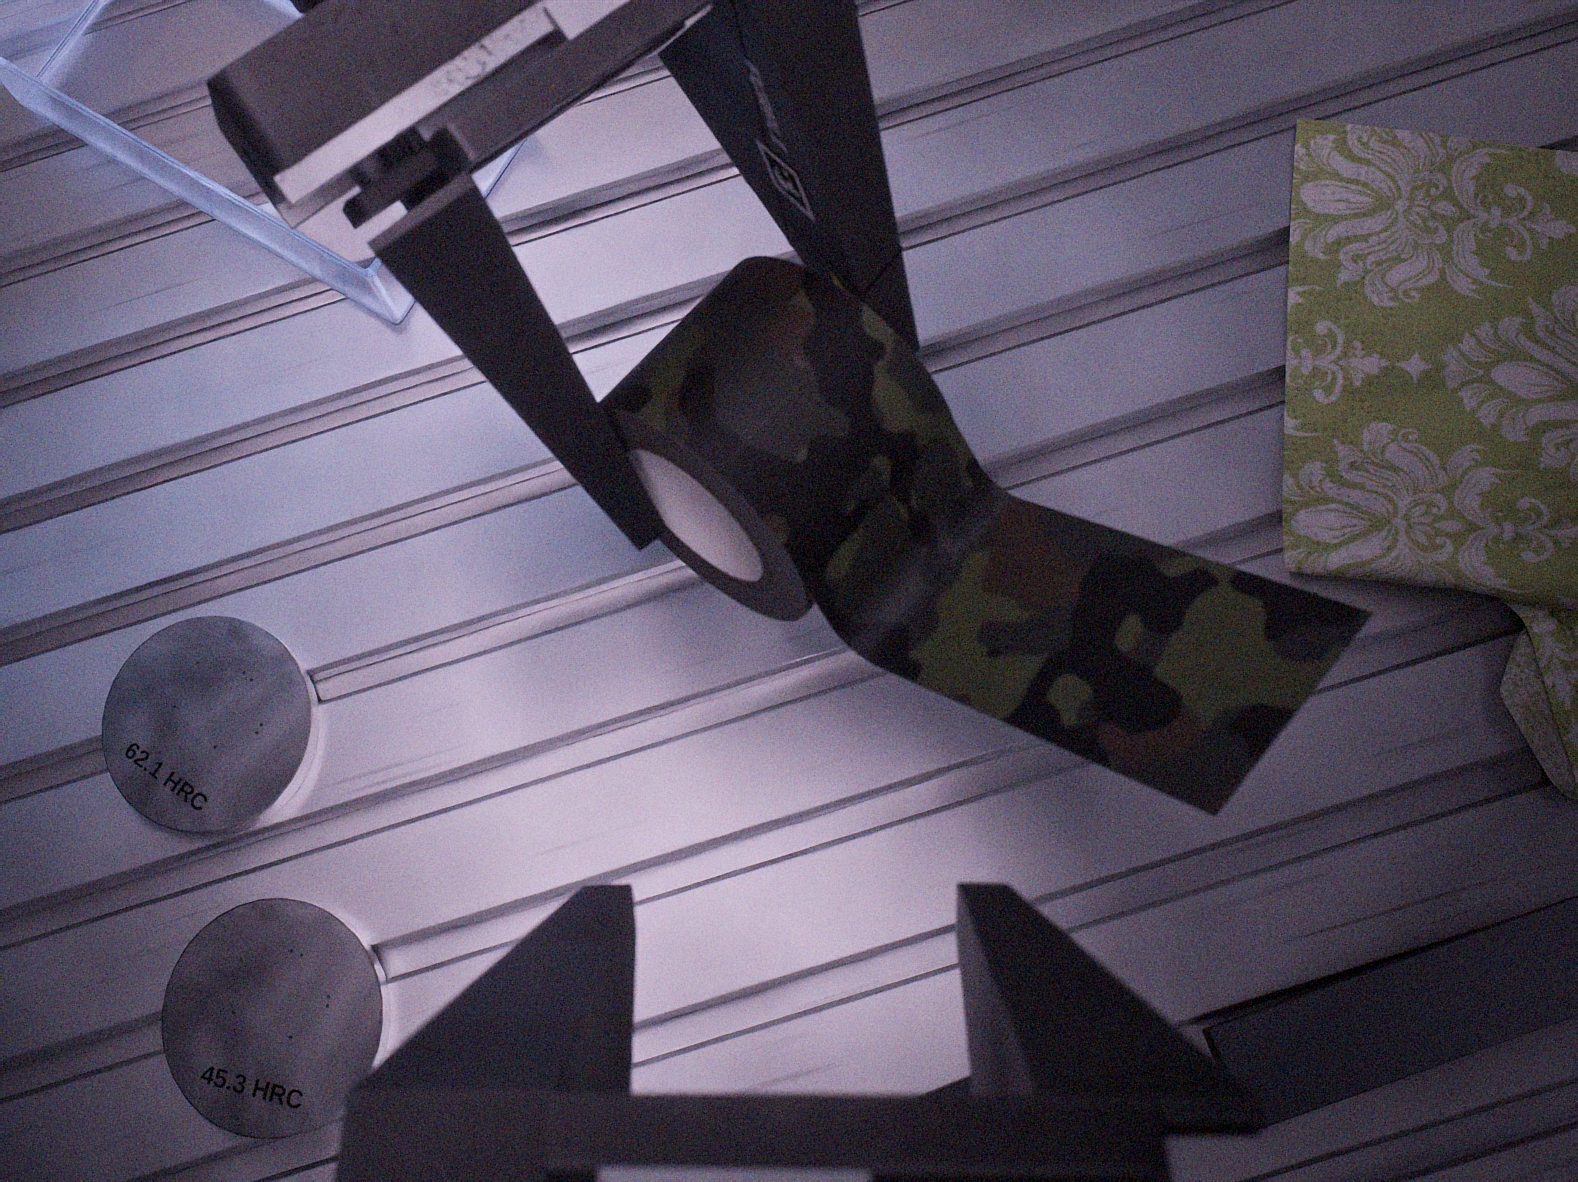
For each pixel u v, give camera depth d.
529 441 0.645
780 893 0.589
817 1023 0.576
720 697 0.622
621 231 0.666
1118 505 0.616
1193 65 0.663
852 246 0.380
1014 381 0.633
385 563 0.637
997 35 0.675
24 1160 0.588
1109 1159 0.181
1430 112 0.648
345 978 0.583
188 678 0.619
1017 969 0.237
